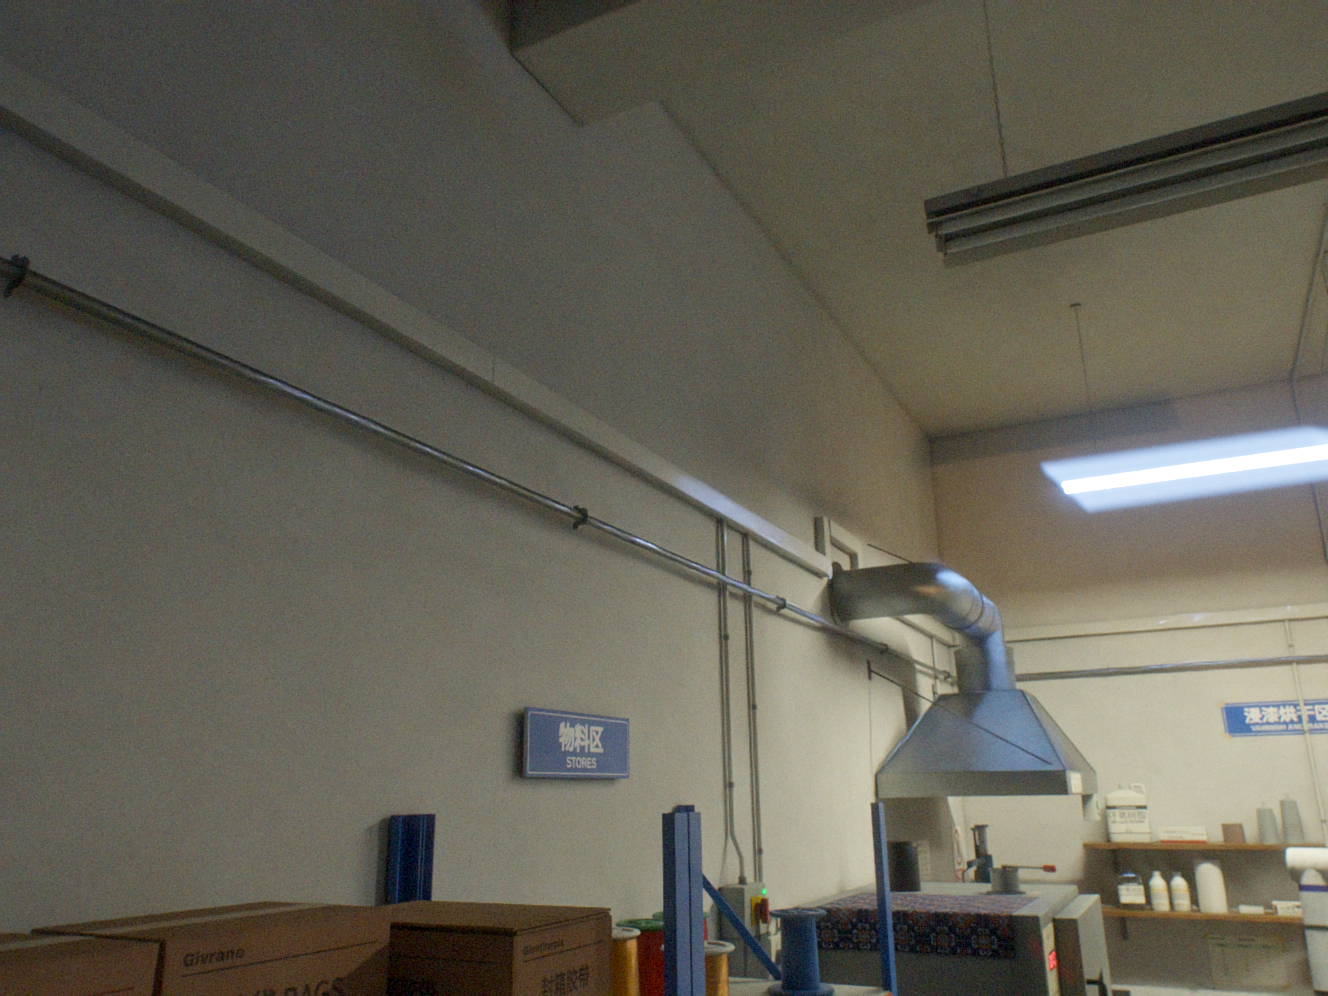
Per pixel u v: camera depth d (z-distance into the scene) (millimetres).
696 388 2935
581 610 2196
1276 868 4658
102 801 1183
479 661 1853
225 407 1421
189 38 1456
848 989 2149
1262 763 4781
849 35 2747
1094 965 3067
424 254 1877
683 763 2527
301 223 1605
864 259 3904
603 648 2256
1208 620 4993
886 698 4300
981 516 5667
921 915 2822
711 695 2731
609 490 2383
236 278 1471
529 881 1894
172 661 1291
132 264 1320
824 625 3568
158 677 1270
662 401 2715
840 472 4157
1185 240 3804
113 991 887
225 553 1387
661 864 2354
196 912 1181
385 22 1870
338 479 1598
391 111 1849
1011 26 2723
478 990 1165
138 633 1254
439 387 1861
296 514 1510
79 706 1175
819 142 3197
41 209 1219
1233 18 2708
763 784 2967
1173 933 4779
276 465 1489
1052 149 3250
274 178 1566
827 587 3783
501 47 2228
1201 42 2793
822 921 2938
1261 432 5124
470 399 1942
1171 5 2659
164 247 1368
